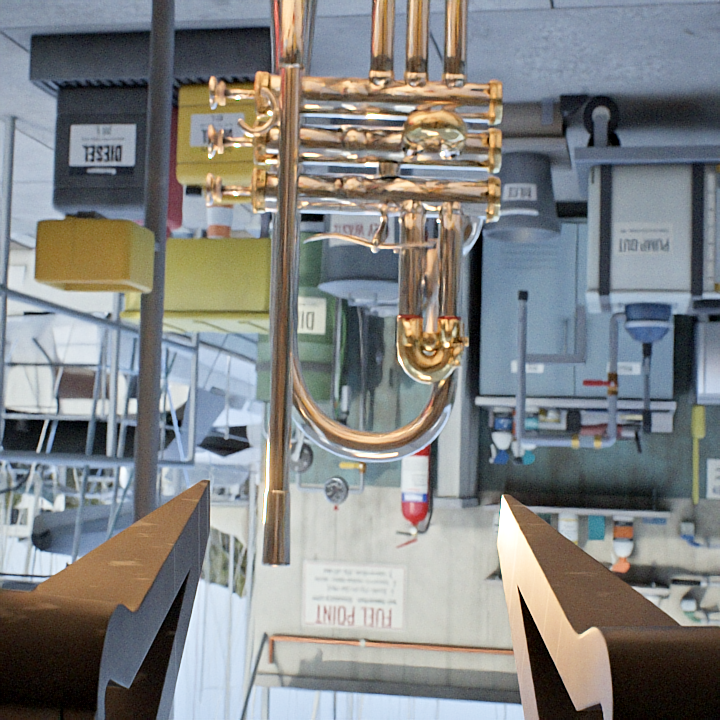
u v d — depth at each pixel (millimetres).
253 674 6859
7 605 193
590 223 4613
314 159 667
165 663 235
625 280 4553
